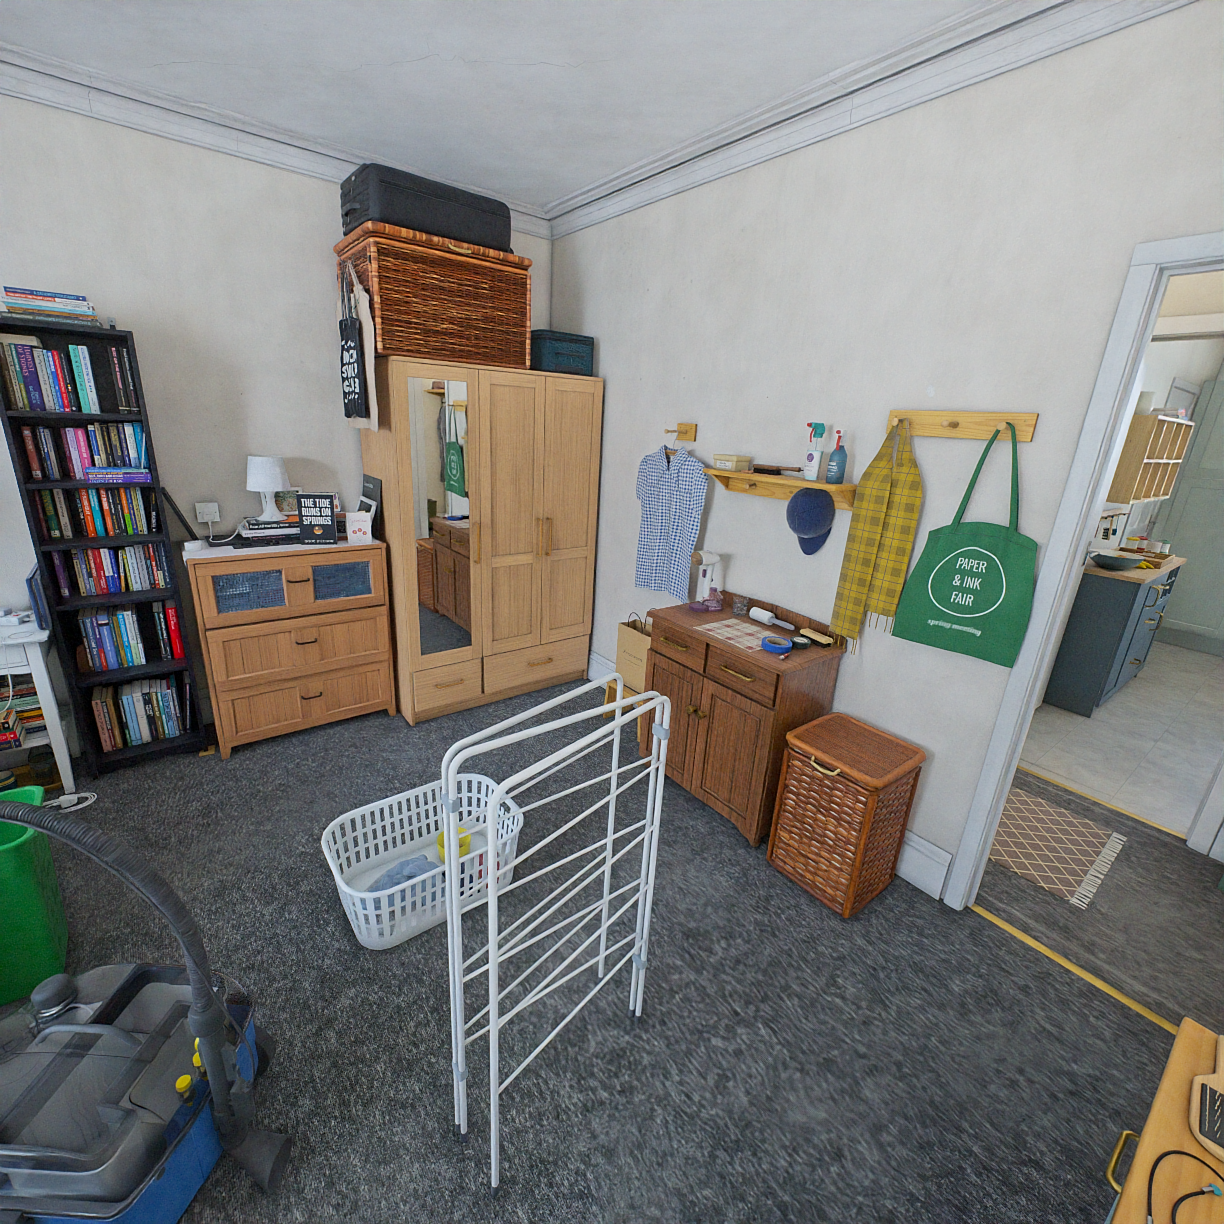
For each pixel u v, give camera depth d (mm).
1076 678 3575
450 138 2405
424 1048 1511
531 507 3100
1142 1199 675
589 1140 1338
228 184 2457
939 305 1825
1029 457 1696
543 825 2359
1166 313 2278
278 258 2630
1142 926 2024
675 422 2806
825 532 2228
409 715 3045
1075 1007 1719
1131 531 4544
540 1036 1556
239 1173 1247
